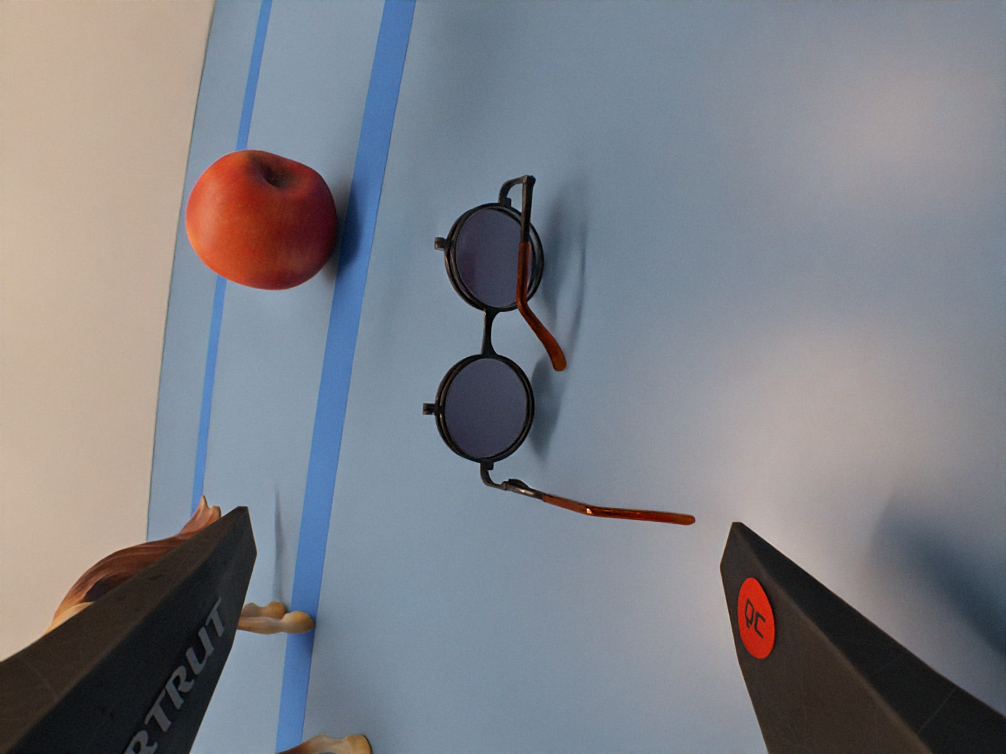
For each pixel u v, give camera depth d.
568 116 0.181
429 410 0.165
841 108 0.118
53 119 0.573
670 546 0.144
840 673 0.069
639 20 0.161
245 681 0.391
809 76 0.123
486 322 0.174
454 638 0.210
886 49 0.111
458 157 0.227
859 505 0.112
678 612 0.141
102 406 0.663
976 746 0.054
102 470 0.676
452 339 0.222
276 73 0.419
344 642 0.276
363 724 0.259
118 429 0.678
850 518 0.113
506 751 0.185
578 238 0.175
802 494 0.121
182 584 0.077
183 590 0.078
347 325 0.292
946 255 0.102
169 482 0.617
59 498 0.654
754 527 0.128
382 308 0.265
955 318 0.101
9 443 0.612
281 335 0.365
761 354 0.130
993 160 0.096
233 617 0.092
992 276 0.096
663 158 0.153
